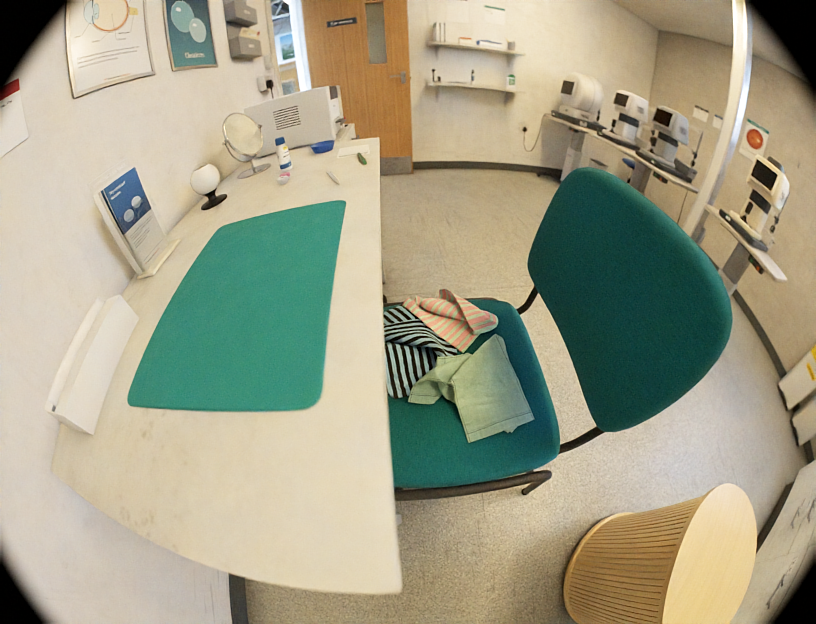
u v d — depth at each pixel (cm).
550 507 69.7
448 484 42.5
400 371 53.6
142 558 23.3
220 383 23.3
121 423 19.3
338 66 158.3
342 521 16.2
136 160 34.8
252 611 45.4
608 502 66.3
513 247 160.7
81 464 14.0
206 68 47.8
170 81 35.1
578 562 50.8
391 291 137.1
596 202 35.0
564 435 85.8
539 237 52.3
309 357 25.3
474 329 59.1
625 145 129.0
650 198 227.7
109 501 12.8
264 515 16.0
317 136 90.2
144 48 18.6
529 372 53.9
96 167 23.1
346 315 29.0
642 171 129.2
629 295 29.8
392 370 53.1
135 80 22.7
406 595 55.0
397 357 54.5
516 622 44.8
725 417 72.0
